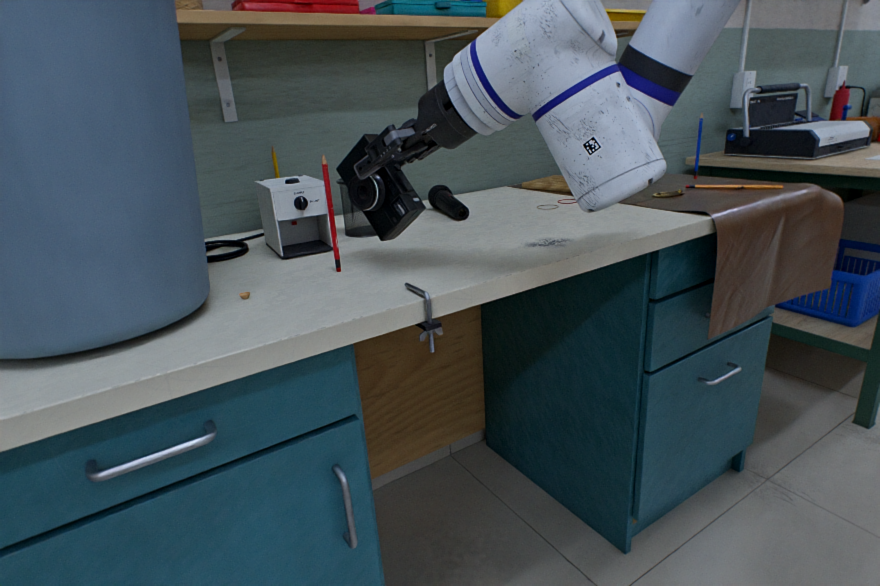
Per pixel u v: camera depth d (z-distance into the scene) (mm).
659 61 610
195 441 542
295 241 917
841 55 2235
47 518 514
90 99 476
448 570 1186
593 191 561
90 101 476
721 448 1285
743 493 1351
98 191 497
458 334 1433
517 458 1475
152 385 498
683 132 1790
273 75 1046
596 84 531
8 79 436
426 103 630
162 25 537
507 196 1258
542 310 1236
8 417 443
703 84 1783
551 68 535
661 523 1275
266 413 611
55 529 532
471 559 1210
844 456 1457
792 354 2009
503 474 1475
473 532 1285
